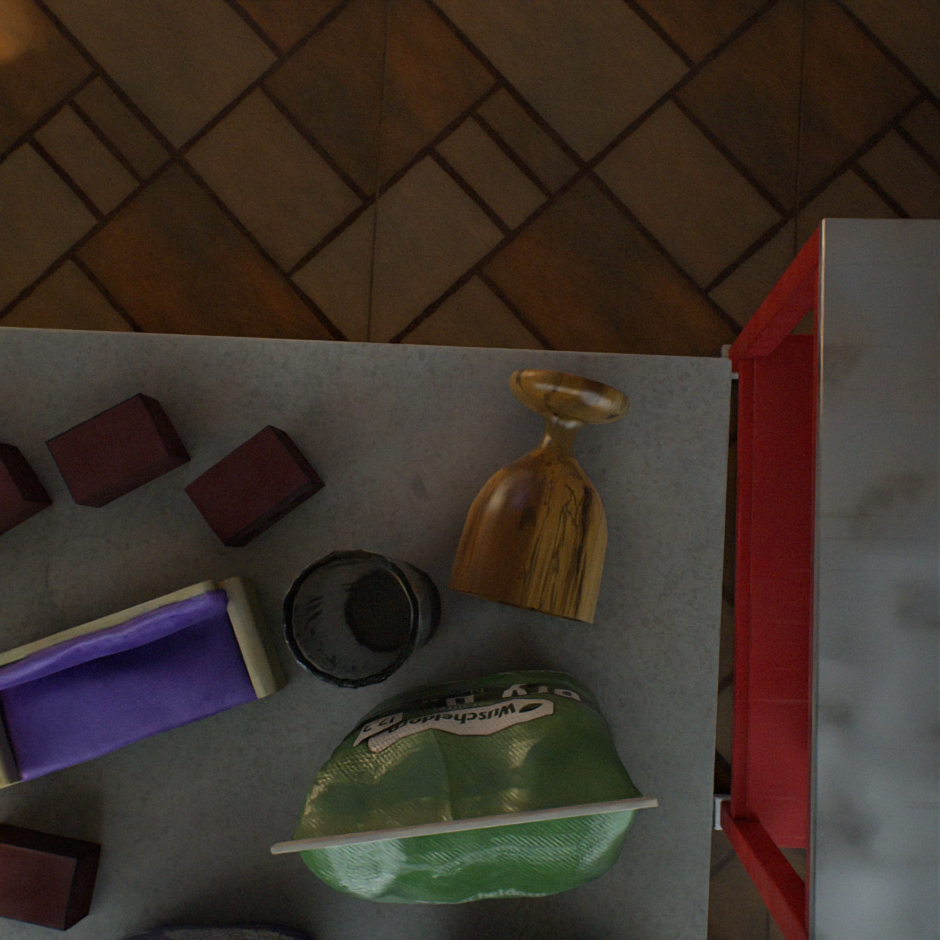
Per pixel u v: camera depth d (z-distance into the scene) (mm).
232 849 1013
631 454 1010
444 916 999
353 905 1004
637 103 1736
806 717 1456
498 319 1731
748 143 1722
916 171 1703
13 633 1037
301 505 1026
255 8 1782
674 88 1733
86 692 977
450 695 860
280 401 1033
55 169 1789
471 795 757
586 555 926
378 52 1766
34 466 1044
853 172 1709
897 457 997
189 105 1781
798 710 1457
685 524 1004
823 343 1007
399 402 1026
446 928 998
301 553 1024
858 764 985
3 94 1801
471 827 734
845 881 981
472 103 1752
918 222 1007
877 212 1704
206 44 1784
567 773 755
